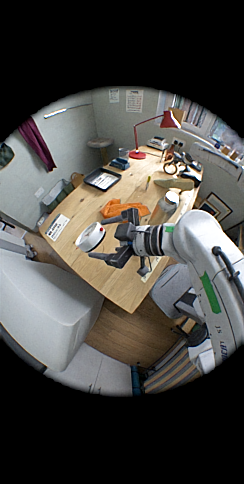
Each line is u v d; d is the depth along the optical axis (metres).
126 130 0.797
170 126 0.300
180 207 0.514
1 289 0.242
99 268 0.418
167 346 0.799
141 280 0.403
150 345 0.824
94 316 0.633
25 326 0.204
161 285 0.838
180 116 0.366
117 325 0.930
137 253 0.202
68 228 0.474
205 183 0.853
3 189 0.495
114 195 0.533
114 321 0.947
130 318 0.960
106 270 0.416
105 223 0.290
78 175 1.335
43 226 0.482
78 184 1.368
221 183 0.691
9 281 0.261
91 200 0.525
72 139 0.802
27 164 0.588
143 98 0.316
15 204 0.738
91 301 0.549
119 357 0.761
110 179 0.567
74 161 1.113
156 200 0.524
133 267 0.420
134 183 0.564
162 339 0.846
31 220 1.091
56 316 0.258
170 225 0.163
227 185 0.646
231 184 0.597
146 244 0.178
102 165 1.622
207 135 0.415
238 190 0.569
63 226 0.477
